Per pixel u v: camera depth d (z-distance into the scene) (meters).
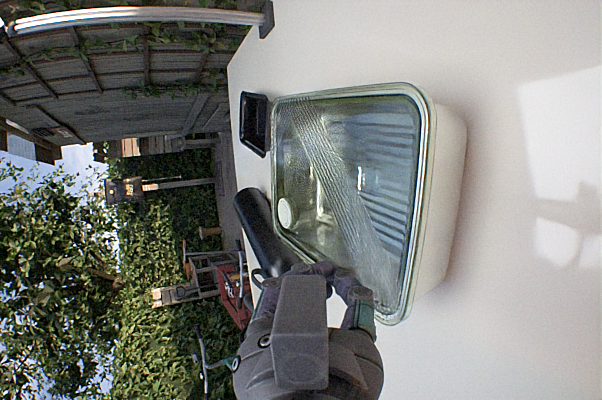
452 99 0.236
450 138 0.209
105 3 0.680
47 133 1.911
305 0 0.414
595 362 0.137
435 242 0.232
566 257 0.164
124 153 4.058
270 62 0.560
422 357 0.303
